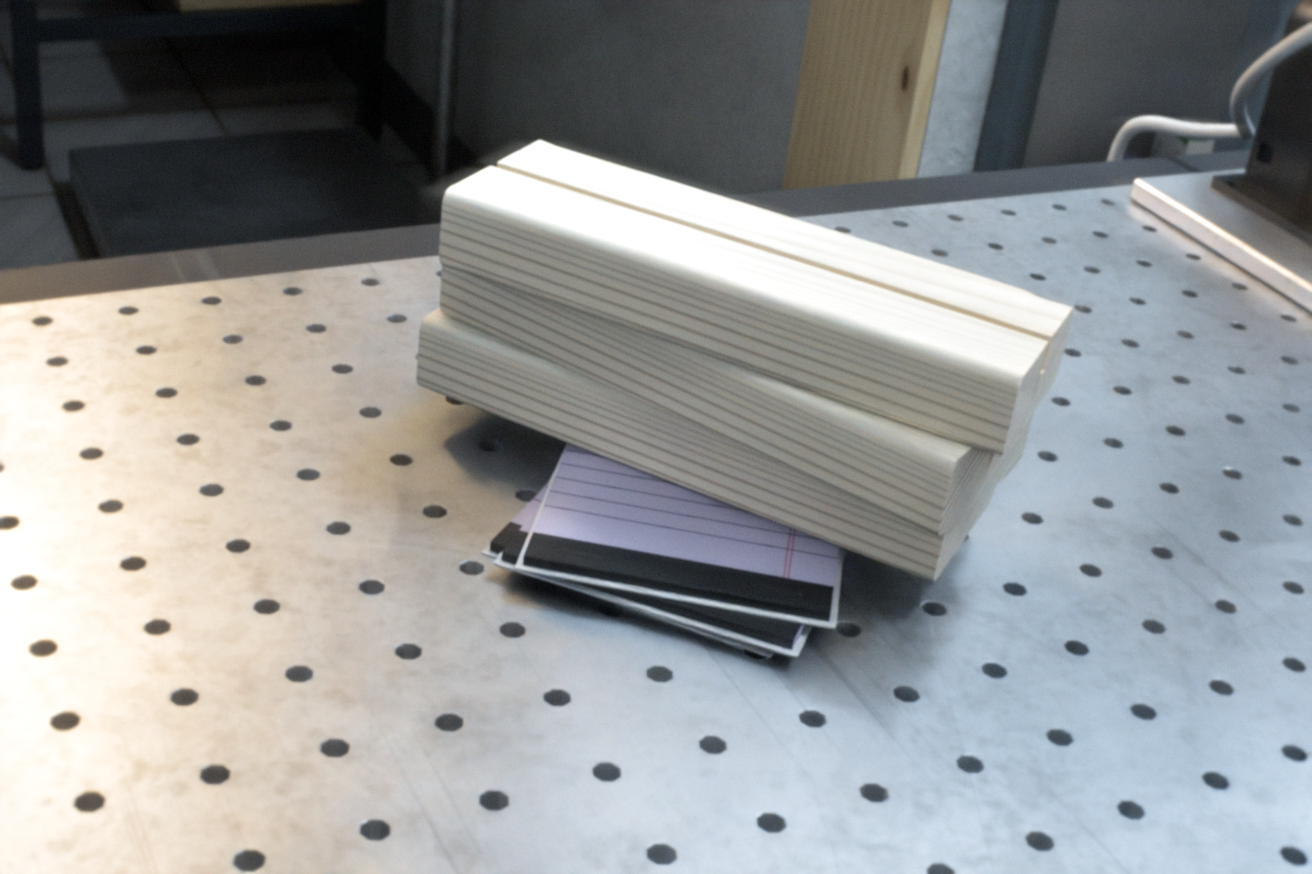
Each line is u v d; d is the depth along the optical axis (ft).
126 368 1.548
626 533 1.349
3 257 7.514
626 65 6.619
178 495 1.383
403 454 1.478
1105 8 4.973
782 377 1.298
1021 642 1.341
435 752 1.155
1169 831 1.166
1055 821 1.164
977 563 1.432
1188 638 1.370
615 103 6.754
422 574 1.330
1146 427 1.675
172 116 9.165
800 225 1.398
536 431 1.535
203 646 1.222
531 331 1.428
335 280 1.748
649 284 1.319
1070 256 2.024
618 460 1.434
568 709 1.211
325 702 1.186
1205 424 1.695
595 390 1.416
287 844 1.064
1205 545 1.497
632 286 1.327
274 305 1.686
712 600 1.299
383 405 1.544
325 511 1.388
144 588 1.272
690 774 1.166
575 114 7.116
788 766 1.184
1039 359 1.251
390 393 1.564
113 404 1.492
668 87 6.325
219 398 1.521
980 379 1.220
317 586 1.300
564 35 7.111
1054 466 1.587
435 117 8.021
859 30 5.032
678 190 1.433
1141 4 5.027
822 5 5.193
